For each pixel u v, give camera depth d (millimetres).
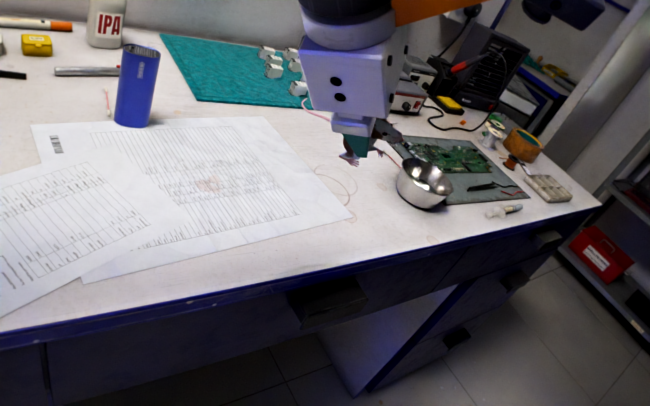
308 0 207
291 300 486
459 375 1431
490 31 1052
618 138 2372
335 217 542
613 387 1690
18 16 626
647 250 2280
